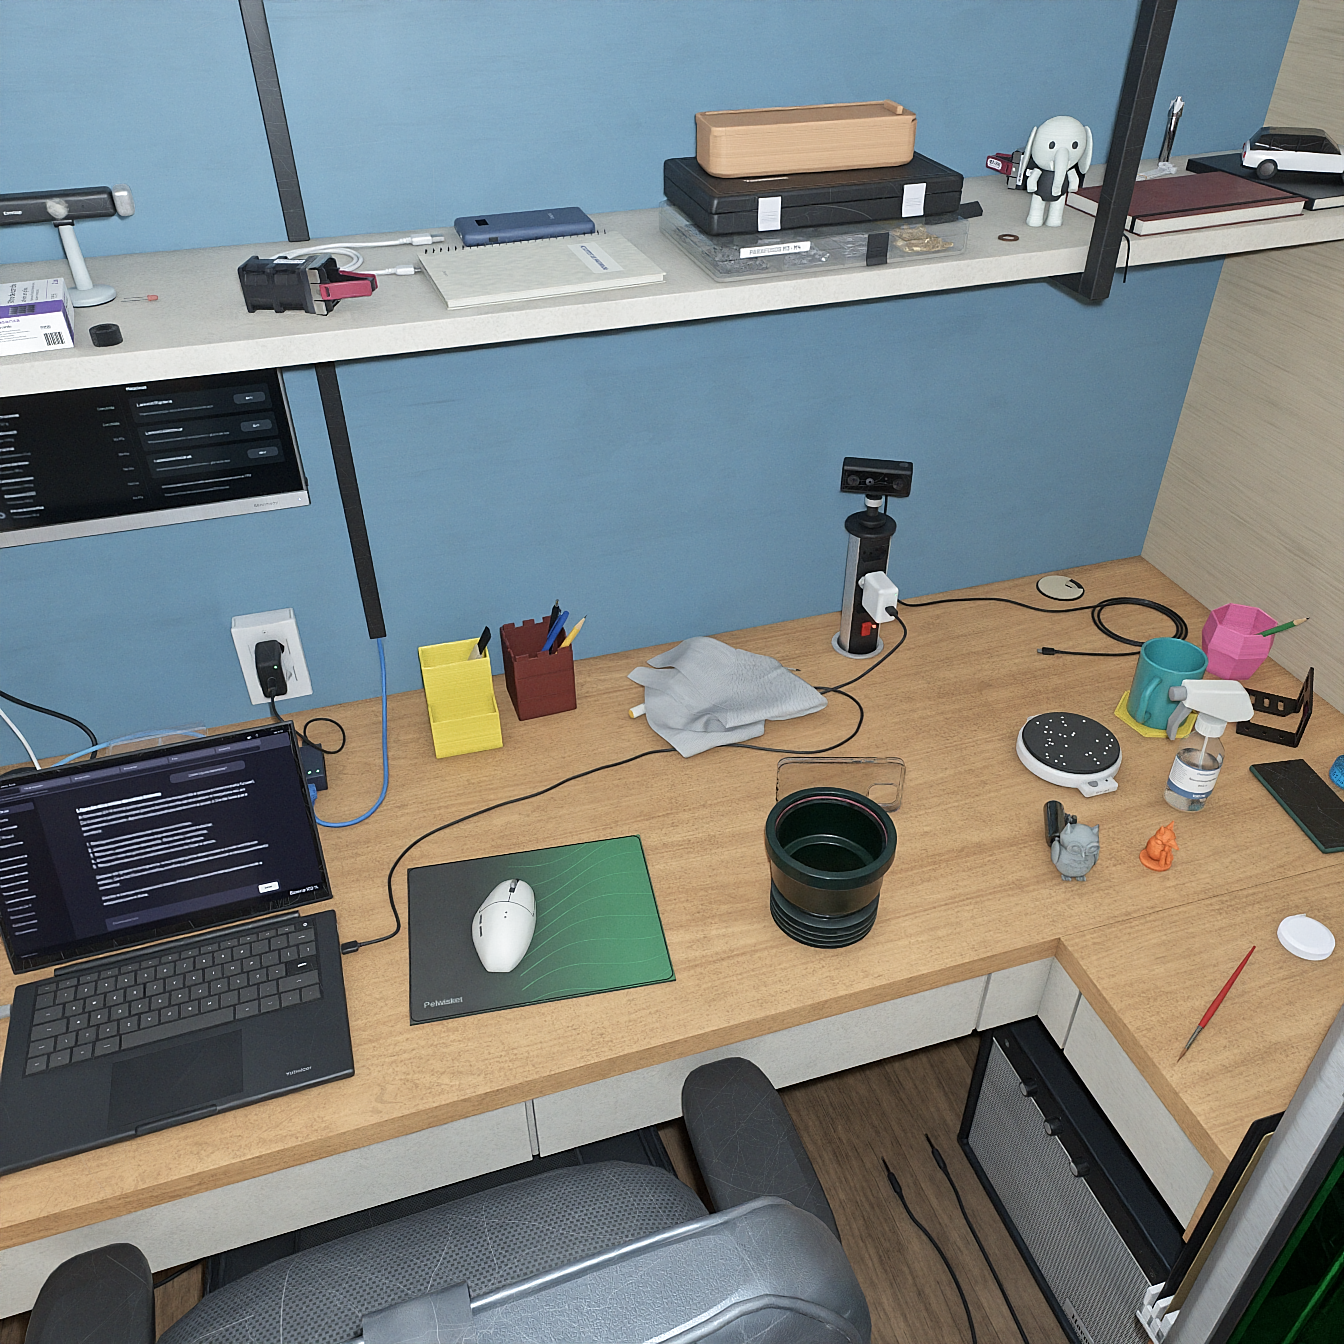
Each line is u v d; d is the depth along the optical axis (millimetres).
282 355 988
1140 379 1647
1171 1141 1107
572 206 1273
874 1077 1967
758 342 1434
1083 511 1759
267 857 1213
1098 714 1520
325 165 1177
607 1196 574
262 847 1209
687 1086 1131
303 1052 1098
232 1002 1144
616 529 1528
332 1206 1116
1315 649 1543
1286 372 1506
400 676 1559
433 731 1431
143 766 1153
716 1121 1098
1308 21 1386
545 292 1055
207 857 1195
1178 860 1306
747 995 1160
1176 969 1183
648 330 1381
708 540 1582
